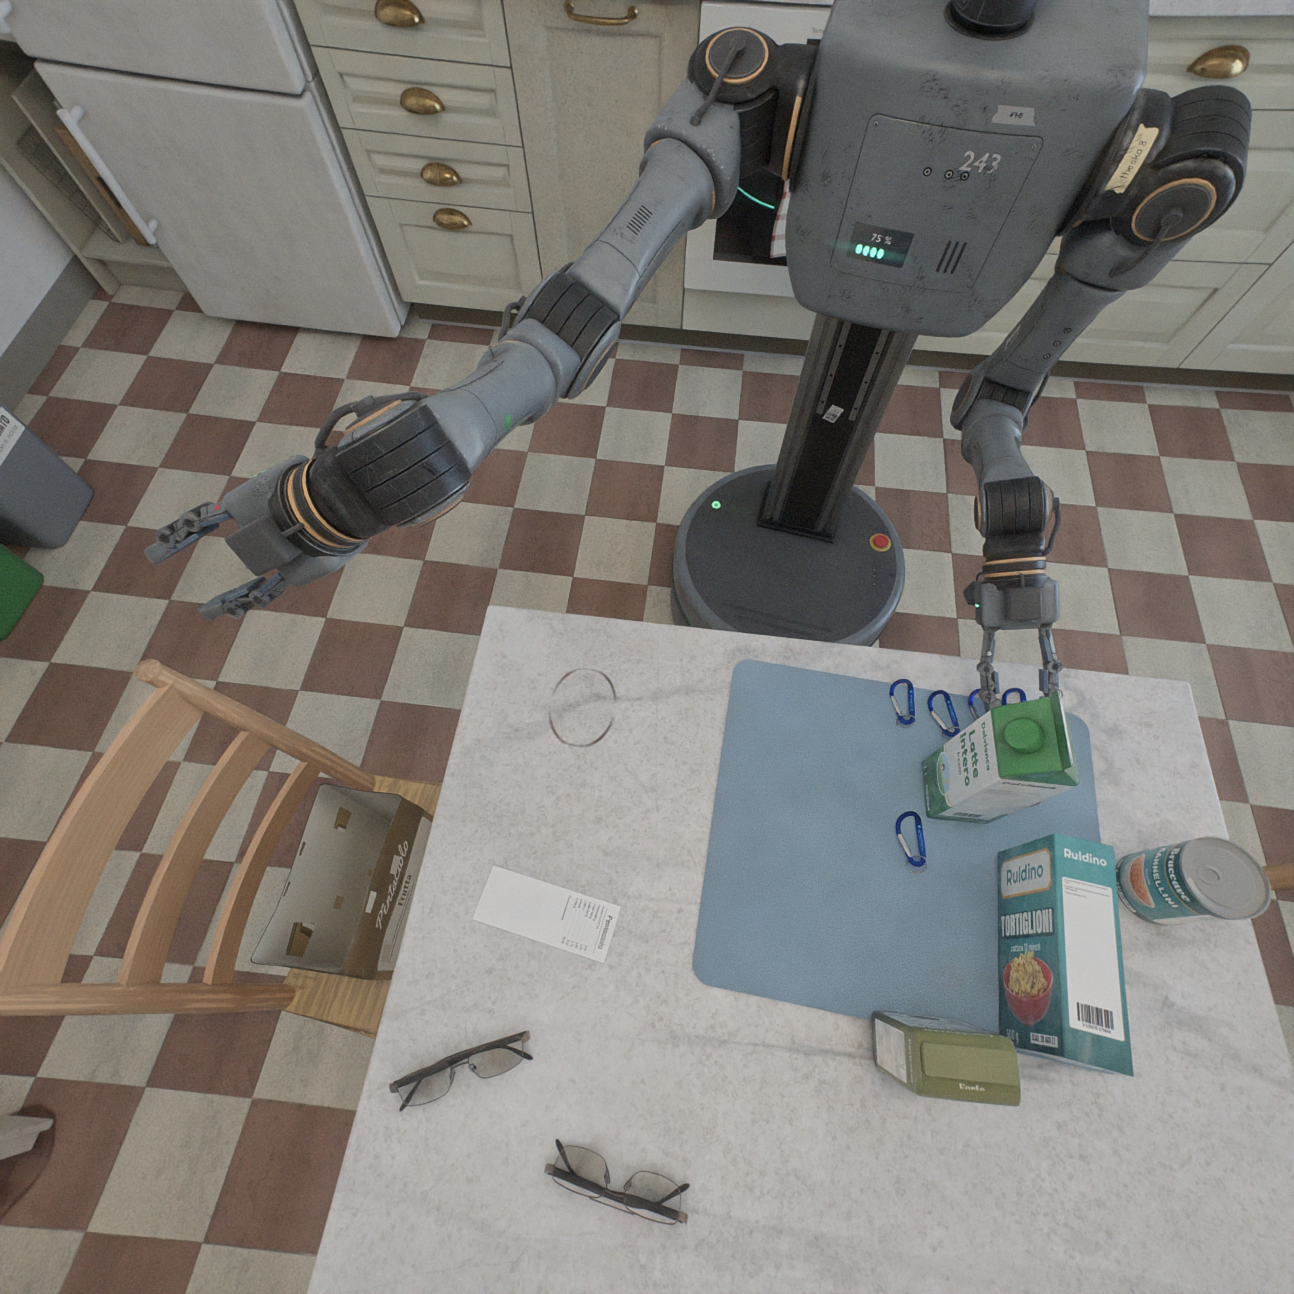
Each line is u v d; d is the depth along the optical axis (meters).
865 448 1.306
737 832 0.788
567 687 0.866
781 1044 0.701
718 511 1.599
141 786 0.760
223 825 1.531
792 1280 0.625
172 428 2.015
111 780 0.720
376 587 1.797
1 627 1.698
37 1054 1.349
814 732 0.842
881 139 0.694
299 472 0.463
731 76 0.704
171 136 1.685
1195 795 0.818
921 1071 0.580
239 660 1.703
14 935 0.643
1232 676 1.718
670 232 0.710
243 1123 1.302
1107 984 0.619
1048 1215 0.649
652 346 2.189
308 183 1.734
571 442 2.017
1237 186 0.678
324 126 1.675
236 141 1.671
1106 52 0.638
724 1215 0.643
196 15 1.466
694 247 1.779
